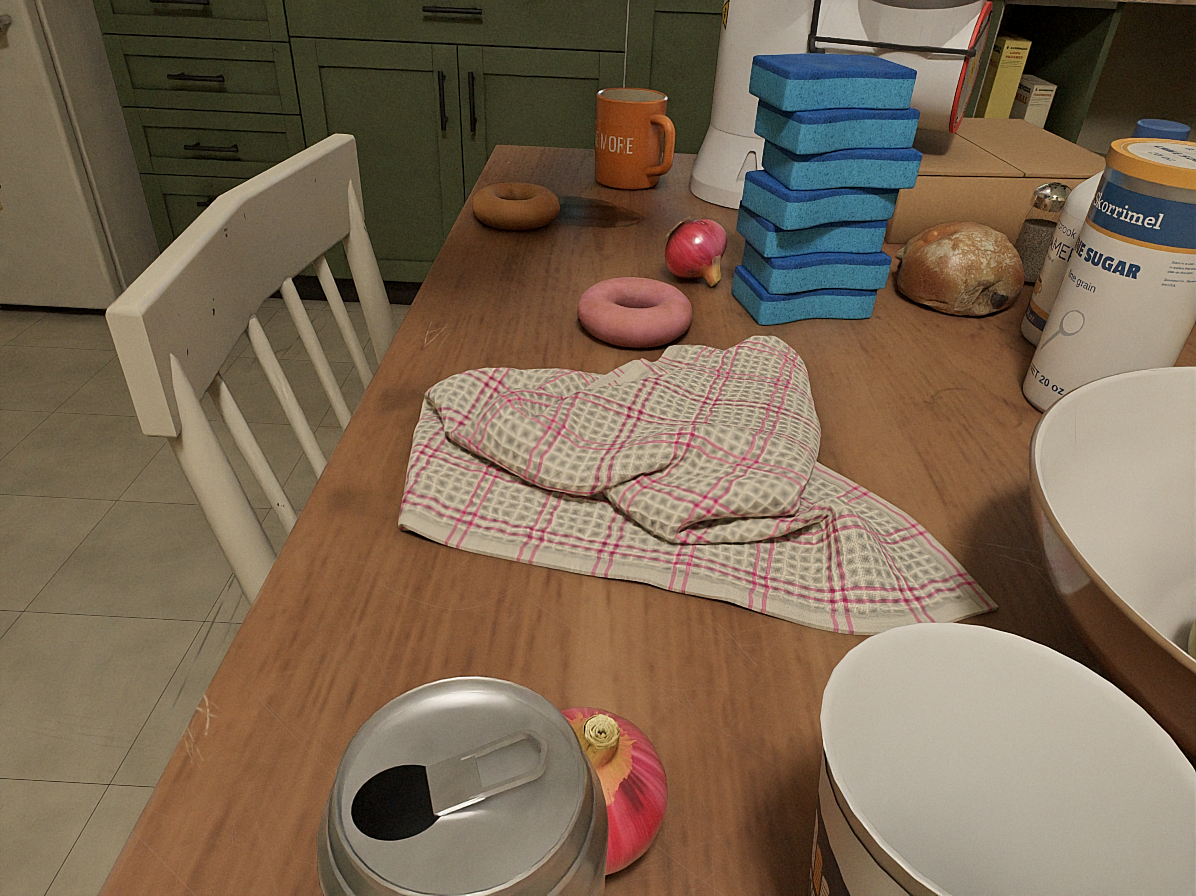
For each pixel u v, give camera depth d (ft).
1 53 6.205
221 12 6.460
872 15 2.517
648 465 1.439
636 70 6.556
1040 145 2.943
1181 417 1.381
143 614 4.556
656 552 1.394
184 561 4.919
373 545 1.398
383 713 0.639
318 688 1.147
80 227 6.947
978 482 1.618
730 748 1.092
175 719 4.000
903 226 2.700
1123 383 1.336
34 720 3.966
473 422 1.532
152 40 6.569
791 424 1.593
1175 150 1.620
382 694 1.143
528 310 2.198
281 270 2.192
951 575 1.374
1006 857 0.838
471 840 0.568
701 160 3.037
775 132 1.980
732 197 2.952
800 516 1.393
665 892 0.931
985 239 2.218
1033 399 1.863
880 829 0.900
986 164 2.697
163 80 6.758
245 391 6.562
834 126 1.912
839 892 0.699
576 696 1.153
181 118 6.896
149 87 6.792
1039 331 2.101
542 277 2.387
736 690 1.172
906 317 2.251
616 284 2.130
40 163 6.658
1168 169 1.503
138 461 5.732
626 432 1.549
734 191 2.938
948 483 1.611
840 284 2.162
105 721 3.976
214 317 1.790
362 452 1.624
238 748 1.064
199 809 0.993
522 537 1.416
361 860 0.539
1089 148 8.665
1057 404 1.246
